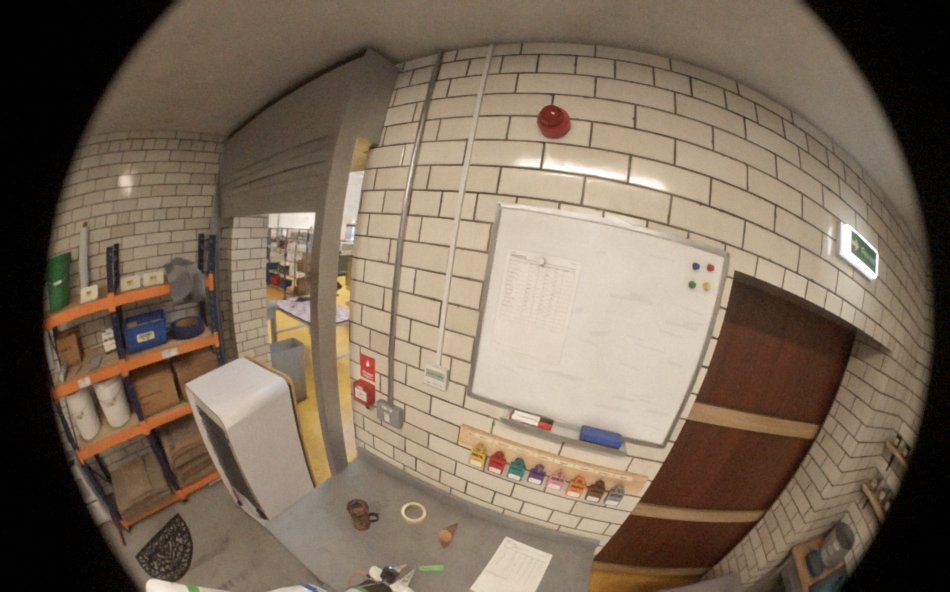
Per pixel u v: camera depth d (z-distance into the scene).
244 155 1.002
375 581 0.445
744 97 0.406
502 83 0.684
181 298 0.933
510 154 0.728
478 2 0.433
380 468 1.150
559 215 0.701
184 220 1.097
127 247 0.628
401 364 1.000
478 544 0.849
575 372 0.765
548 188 0.712
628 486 0.749
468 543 0.847
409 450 1.083
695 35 0.316
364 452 1.168
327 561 0.600
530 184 0.727
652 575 1.173
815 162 0.334
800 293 0.467
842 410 0.495
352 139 0.753
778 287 0.517
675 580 1.062
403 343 0.978
